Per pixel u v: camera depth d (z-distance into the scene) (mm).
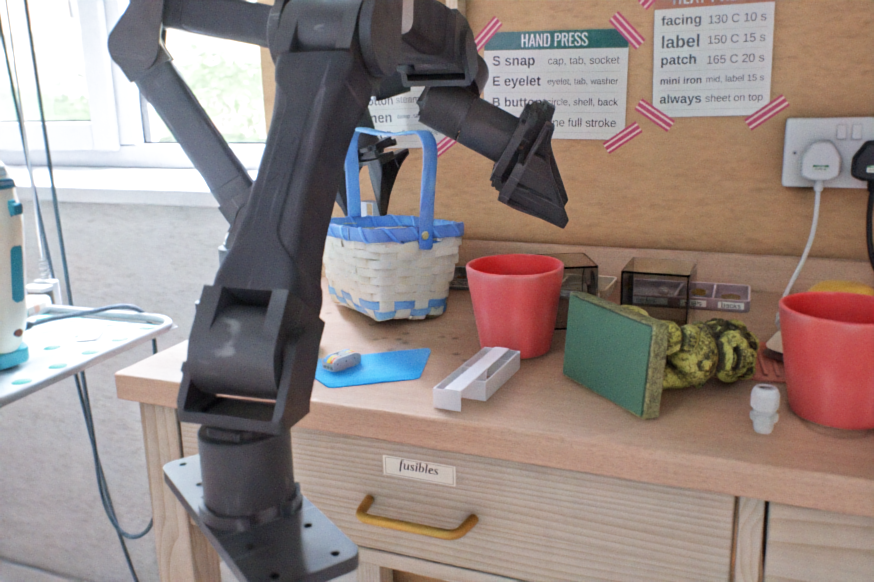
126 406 1636
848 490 602
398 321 1020
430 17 792
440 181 1265
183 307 1521
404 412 740
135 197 1447
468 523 744
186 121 1093
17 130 1893
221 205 1117
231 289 555
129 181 1552
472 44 880
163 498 906
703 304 1027
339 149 617
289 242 556
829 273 1067
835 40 1018
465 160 1242
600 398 760
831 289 791
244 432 529
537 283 835
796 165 1034
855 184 1014
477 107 906
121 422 1651
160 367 877
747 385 781
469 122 904
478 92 952
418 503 779
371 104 1278
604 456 671
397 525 747
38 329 1013
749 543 666
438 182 1267
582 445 676
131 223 1523
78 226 1575
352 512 812
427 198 955
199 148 1104
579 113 1157
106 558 1762
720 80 1077
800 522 643
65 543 1803
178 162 1765
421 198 951
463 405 752
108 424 1667
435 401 746
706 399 750
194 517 562
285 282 542
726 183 1105
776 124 1065
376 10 617
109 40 1032
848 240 1064
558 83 1159
